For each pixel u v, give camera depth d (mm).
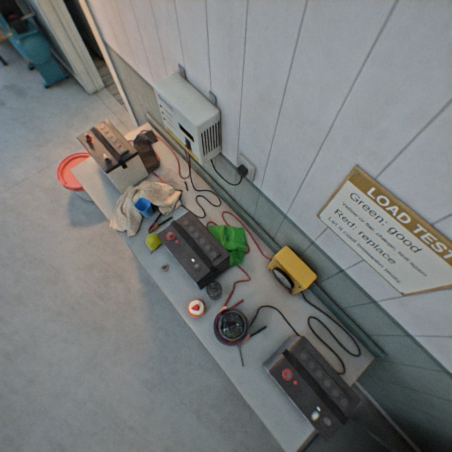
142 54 1038
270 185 896
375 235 631
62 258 1940
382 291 772
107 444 1529
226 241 1215
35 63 2332
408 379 1013
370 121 464
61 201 2116
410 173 467
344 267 856
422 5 317
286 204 893
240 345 1079
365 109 458
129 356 1703
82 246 1977
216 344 1080
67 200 2120
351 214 651
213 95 808
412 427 1334
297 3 434
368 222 621
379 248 649
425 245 533
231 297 1151
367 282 804
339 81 462
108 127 1235
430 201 471
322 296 1100
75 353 1705
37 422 1564
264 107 664
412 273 614
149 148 1433
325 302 1113
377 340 1009
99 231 2024
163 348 1723
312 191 730
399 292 699
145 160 1407
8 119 2424
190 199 1330
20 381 1642
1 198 2118
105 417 1578
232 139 901
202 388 1641
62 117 2442
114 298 1838
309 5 421
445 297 590
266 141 751
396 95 404
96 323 1775
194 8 635
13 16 2093
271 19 490
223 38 623
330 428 814
